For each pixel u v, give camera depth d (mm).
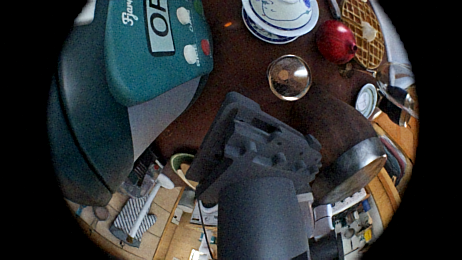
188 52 84
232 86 224
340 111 109
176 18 67
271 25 112
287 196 54
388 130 631
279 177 64
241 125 55
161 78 60
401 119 69
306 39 159
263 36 164
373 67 123
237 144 54
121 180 61
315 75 188
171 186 454
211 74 218
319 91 175
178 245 1394
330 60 138
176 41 72
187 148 322
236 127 53
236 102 55
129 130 55
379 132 819
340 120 101
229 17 162
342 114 104
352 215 542
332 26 97
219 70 212
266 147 56
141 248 216
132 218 275
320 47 135
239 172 59
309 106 168
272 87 152
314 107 155
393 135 525
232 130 53
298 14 89
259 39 176
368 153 61
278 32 115
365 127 77
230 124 59
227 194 63
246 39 179
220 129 66
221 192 69
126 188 198
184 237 1569
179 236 1611
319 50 147
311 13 89
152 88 53
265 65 197
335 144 94
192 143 310
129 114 55
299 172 64
